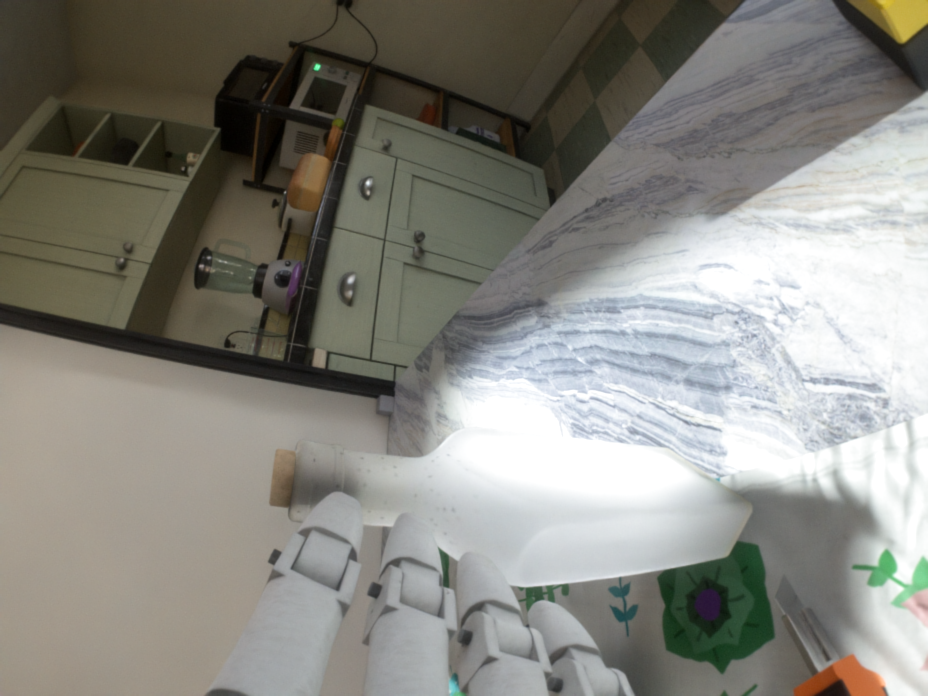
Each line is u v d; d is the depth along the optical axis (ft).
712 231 0.680
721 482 0.582
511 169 5.147
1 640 1.133
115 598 1.528
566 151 5.592
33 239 3.069
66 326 1.812
